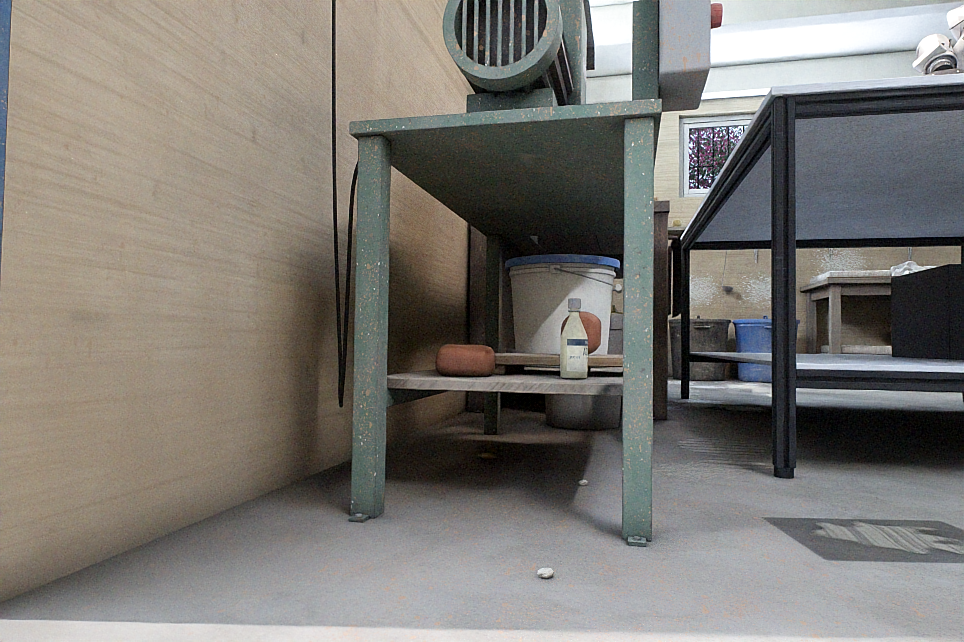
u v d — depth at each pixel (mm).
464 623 580
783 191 1264
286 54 1113
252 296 1017
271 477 1073
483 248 2338
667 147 5179
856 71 4734
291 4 1128
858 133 1478
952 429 2023
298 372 1158
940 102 1203
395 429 1641
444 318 2070
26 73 635
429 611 605
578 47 1125
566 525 897
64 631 553
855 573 722
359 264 935
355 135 942
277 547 785
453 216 2168
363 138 941
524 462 1365
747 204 2236
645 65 947
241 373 988
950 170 1775
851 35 4440
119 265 752
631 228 845
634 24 953
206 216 905
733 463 1387
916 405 2854
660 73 901
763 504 1031
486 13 909
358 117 1408
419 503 1008
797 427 2020
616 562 748
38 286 649
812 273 4891
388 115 1582
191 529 852
